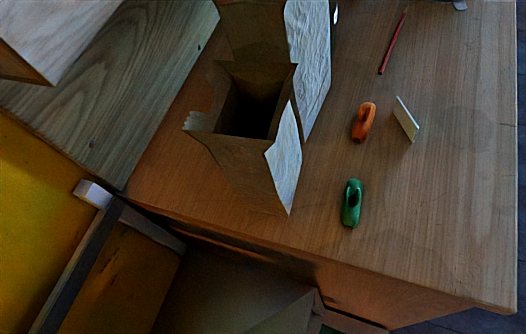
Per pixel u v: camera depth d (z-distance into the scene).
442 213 0.397
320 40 0.415
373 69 0.532
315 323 0.975
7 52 0.259
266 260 0.620
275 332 0.603
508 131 0.431
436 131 0.453
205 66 0.622
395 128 0.469
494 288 0.347
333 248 0.404
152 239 0.661
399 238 0.393
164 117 0.578
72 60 0.301
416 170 0.431
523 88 1.452
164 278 0.731
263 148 0.283
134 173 0.529
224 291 0.659
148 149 0.548
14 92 0.338
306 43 0.369
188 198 0.484
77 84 0.405
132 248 0.608
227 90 0.337
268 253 0.544
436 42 0.533
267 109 0.378
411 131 0.442
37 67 0.272
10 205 0.383
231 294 0.654
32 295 0.432
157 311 0.730
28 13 0.257
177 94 0.600
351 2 0.626
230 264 0.685
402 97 0.493
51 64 0.283
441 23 0.551
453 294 0.353
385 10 0.596
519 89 1.454
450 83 0.488
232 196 0.470
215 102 0.326
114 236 0.557
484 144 0.429
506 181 0.400
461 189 0.406
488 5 0.550
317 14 0.382
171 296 0.677
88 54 0.411
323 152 0.474
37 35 0.267
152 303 0.705
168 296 0.678
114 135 0.478
